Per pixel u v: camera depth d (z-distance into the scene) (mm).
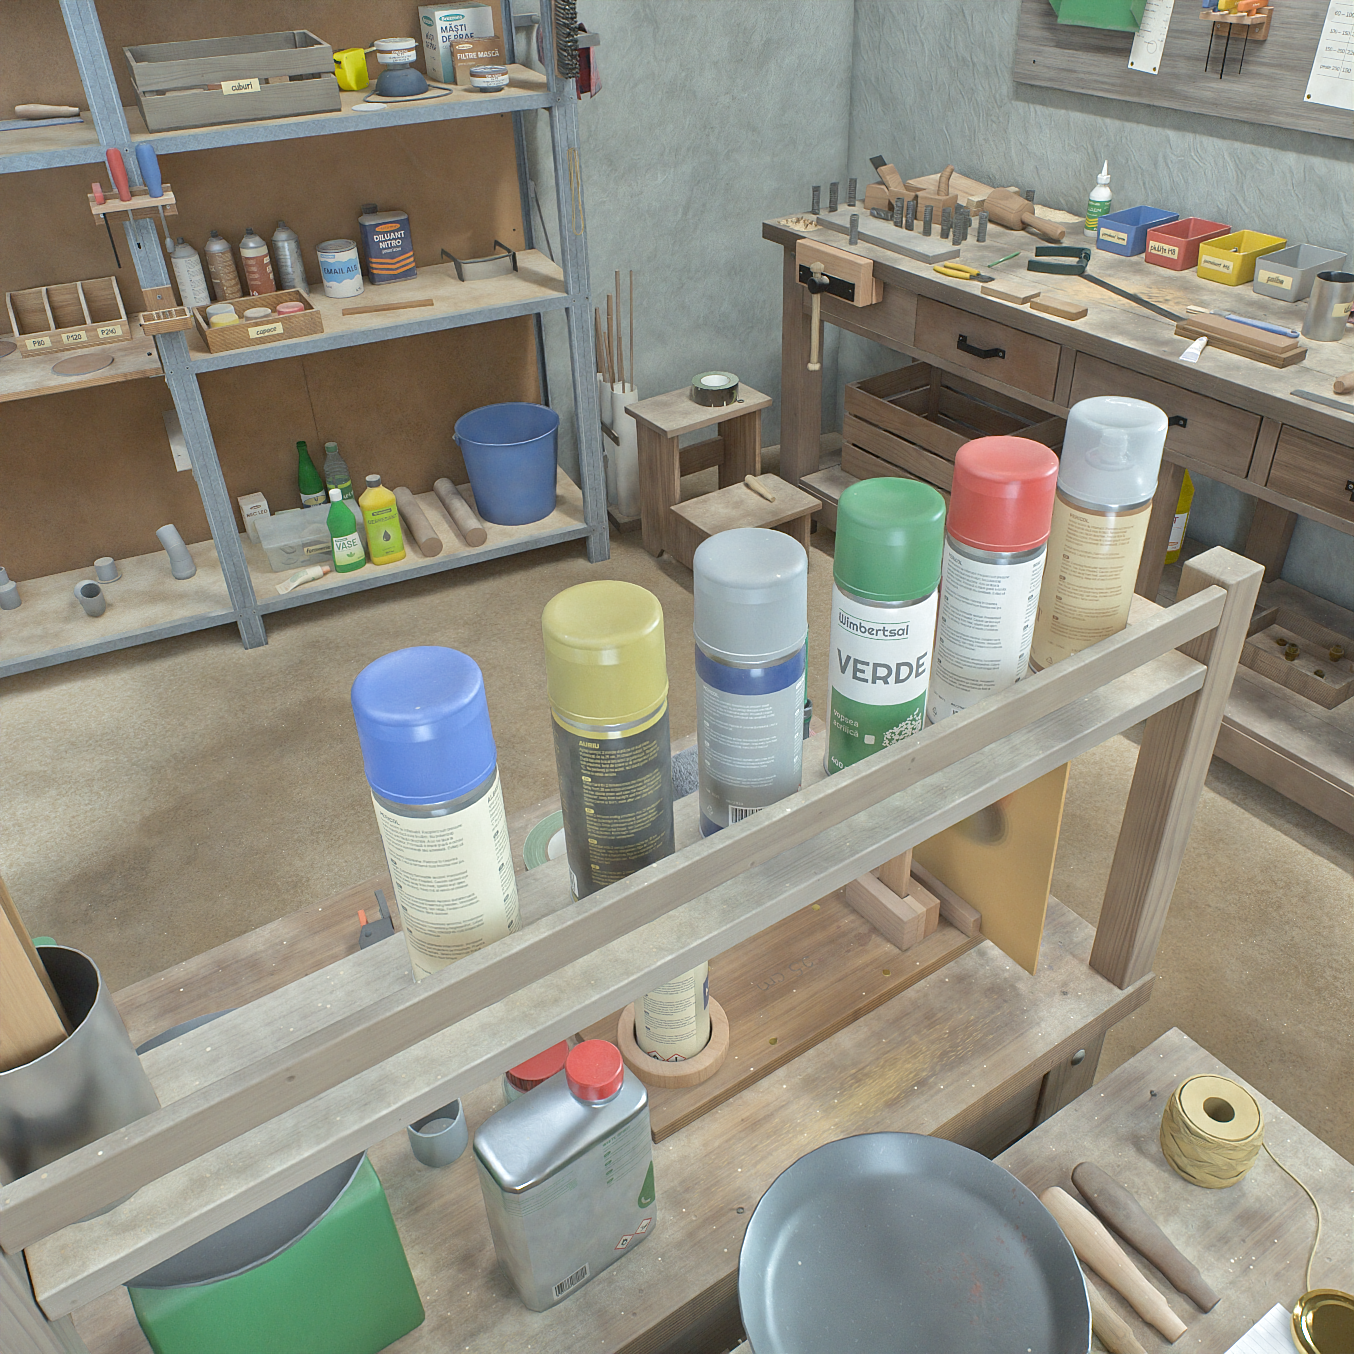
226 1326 780
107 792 2716
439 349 3395
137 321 2979
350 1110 613
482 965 602
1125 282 2609
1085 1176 962
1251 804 2554
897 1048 1064
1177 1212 964
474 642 3159
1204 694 915
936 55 3224
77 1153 524
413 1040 598
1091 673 805
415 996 588
